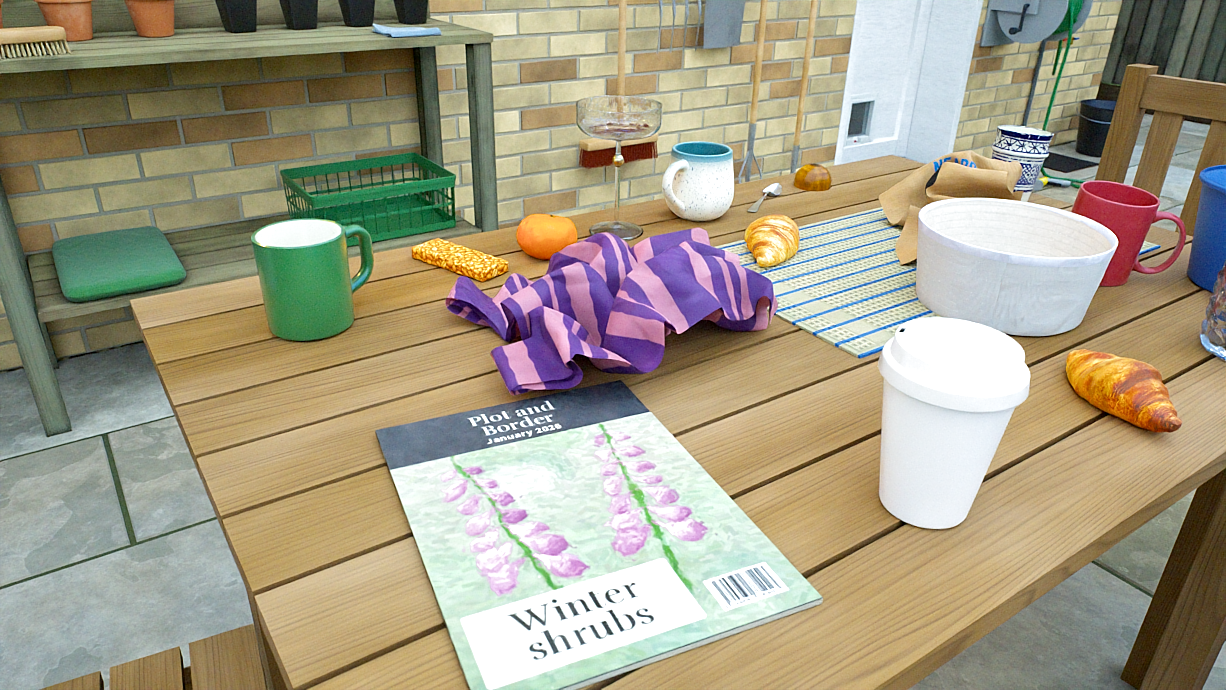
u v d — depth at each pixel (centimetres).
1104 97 579.4
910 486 55.5
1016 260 79.4
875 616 49.6
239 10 204.4
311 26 215.6
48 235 214.4
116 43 187.1
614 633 47.4
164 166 223.5
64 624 143.5
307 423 67.0
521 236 98.3
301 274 76.2
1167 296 93.8
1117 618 149.8
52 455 187.4
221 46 186.4
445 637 47.5
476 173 232.2
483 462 61.8
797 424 68.4
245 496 58.5
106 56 172.0
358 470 61.5
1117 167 153.9
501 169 280.8
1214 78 523.5
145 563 157.2
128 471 182.7
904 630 48.7
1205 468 64.7
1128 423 69.6
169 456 188.0
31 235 212.3
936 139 421.7
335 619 48.5
